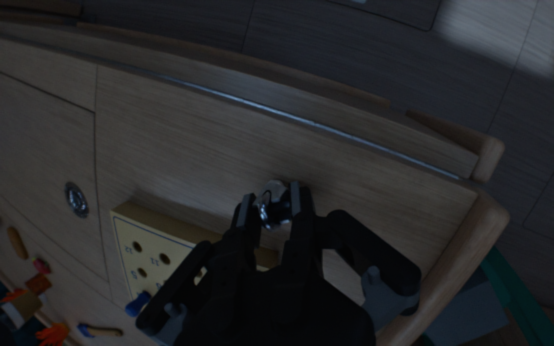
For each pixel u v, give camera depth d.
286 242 0.115
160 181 0.219
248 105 0.191
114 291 0.312
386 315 0.084
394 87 0.790
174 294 0.109
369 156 0.168
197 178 0.207
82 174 0.248
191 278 0.120
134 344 0.361
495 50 0.670
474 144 0.186
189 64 0.203
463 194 0.160
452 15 0.673
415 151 0.183
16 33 0.246
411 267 0.089
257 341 0.081
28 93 0.238
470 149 0.190
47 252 0.349
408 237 0.179
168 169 0.212
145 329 0.095
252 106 0.191
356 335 0.075
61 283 0.372
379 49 0.764
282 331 0.082
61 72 0.212
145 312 0.100
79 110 0.220
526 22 0.613
